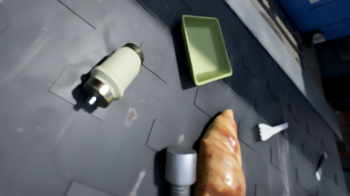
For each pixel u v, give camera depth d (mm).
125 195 148
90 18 176
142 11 224
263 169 282
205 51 272
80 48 162
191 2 299
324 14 653
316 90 628
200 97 241
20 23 139
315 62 758
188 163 161
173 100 211
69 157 133
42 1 154
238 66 334
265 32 484
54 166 126
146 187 161
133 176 157
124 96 175
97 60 169
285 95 435
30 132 123
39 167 121
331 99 665
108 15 192
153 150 176
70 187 127
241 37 381
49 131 130
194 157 167
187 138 207
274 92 397
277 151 327
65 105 141
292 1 657
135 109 178
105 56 175
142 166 164
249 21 436
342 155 1743
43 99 134
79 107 146
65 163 130
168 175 160
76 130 141
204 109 238
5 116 118
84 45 165
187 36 234
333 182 456
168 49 232
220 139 206
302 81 557
